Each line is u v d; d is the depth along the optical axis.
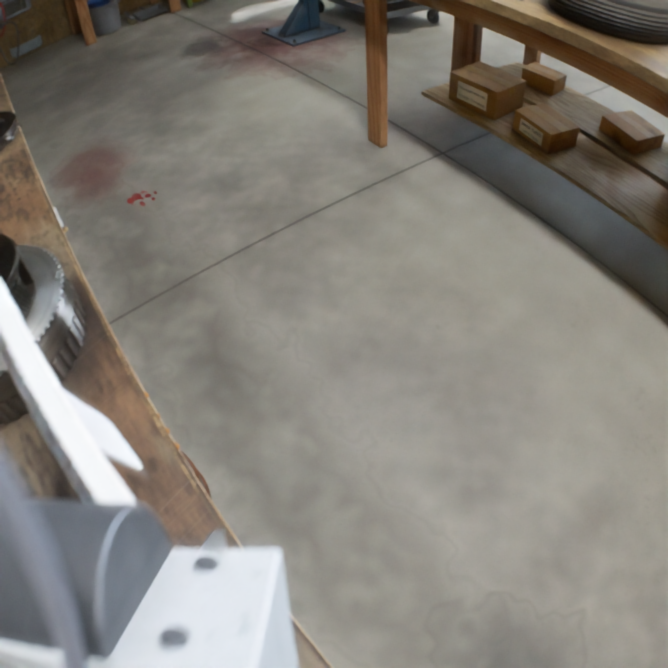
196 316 1.715
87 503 0.113
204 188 2.133
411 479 1.359
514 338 1.615
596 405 1.458
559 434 1.412
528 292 1.725
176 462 0.408
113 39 3.501
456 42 2.154
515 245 1.860
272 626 0.109
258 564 0.127
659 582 1.129
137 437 0.422
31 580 0.090
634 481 1.307
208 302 1.749
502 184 2.077
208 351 1.629
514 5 1.203
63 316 0.449
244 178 2.157
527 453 1.384
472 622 1.126
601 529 1.237
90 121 2.626
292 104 2.533
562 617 1.110
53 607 0.055
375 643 1.109
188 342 1.653
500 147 2.245
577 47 1.108
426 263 1.816
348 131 2.345
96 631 0.086
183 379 1.570
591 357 1.559
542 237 1.883
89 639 0.086
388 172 2.138
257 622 0.102
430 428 1.446
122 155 2.355
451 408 1.480
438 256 1.835
